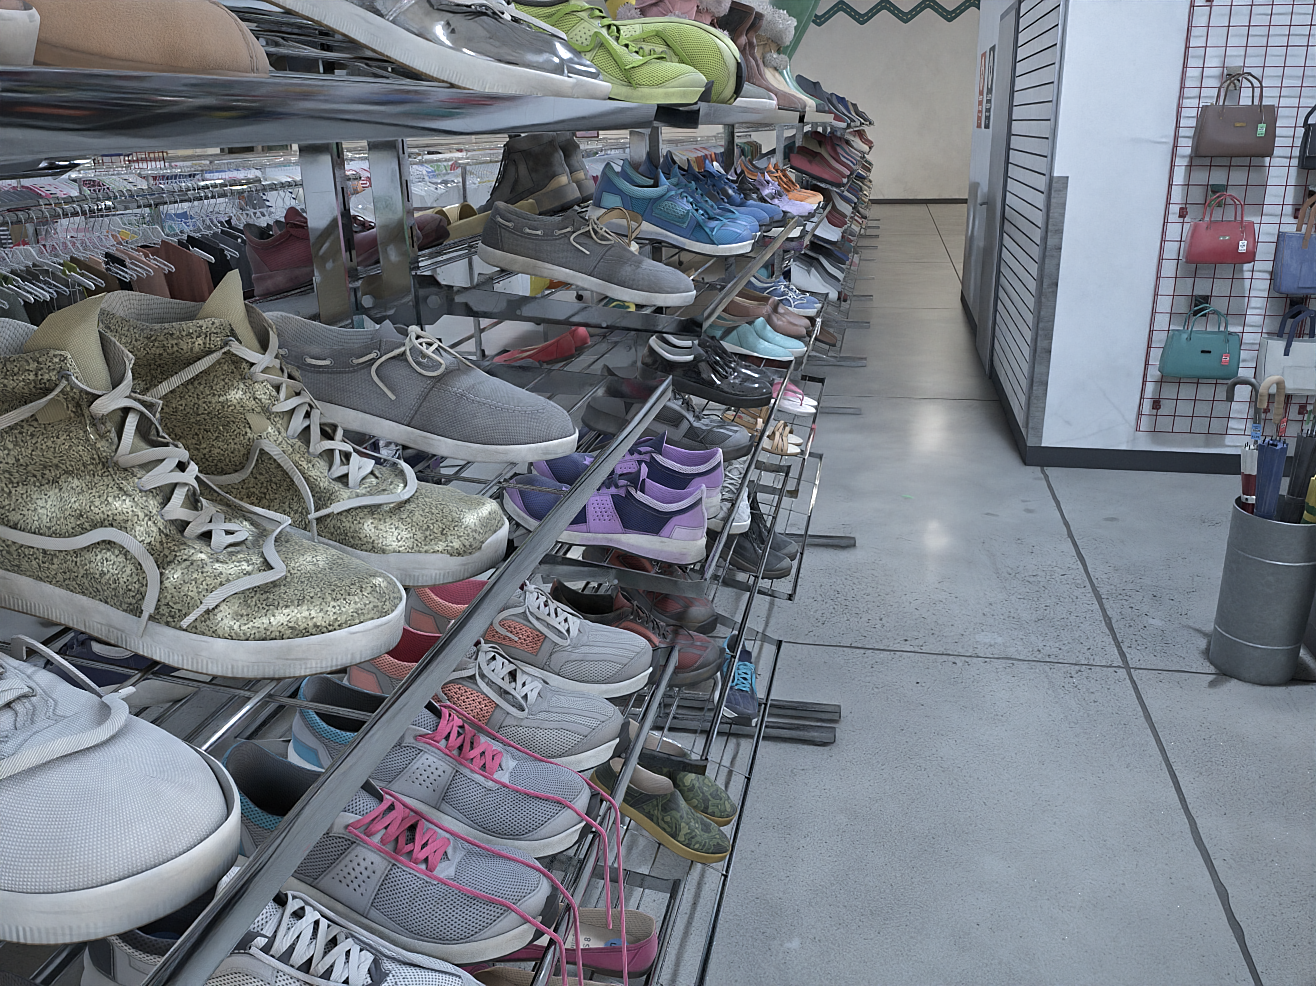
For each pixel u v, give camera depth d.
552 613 1.020
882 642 3.113
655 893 2.113
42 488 0.461
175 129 0.300
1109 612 3.257
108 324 0.537
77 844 0.311
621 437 0.806
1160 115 4.040
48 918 0.306
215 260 3.227
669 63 1.075
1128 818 2.292
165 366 0.542
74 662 0.477
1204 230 3.974
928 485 4.435
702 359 1.892
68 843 0.310
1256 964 1.874
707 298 9.332
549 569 1.232
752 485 2.533
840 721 2.708
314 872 0.697
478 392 0.759
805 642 3.126
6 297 2.429
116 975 0.594
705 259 12.040
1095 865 2.150
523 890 0.700
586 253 1.154
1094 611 3.267
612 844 2.263
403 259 1.121
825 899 2.083
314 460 0.562
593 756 0.890
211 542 0.471
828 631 3.189
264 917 0.599
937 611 3.299
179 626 0.456
